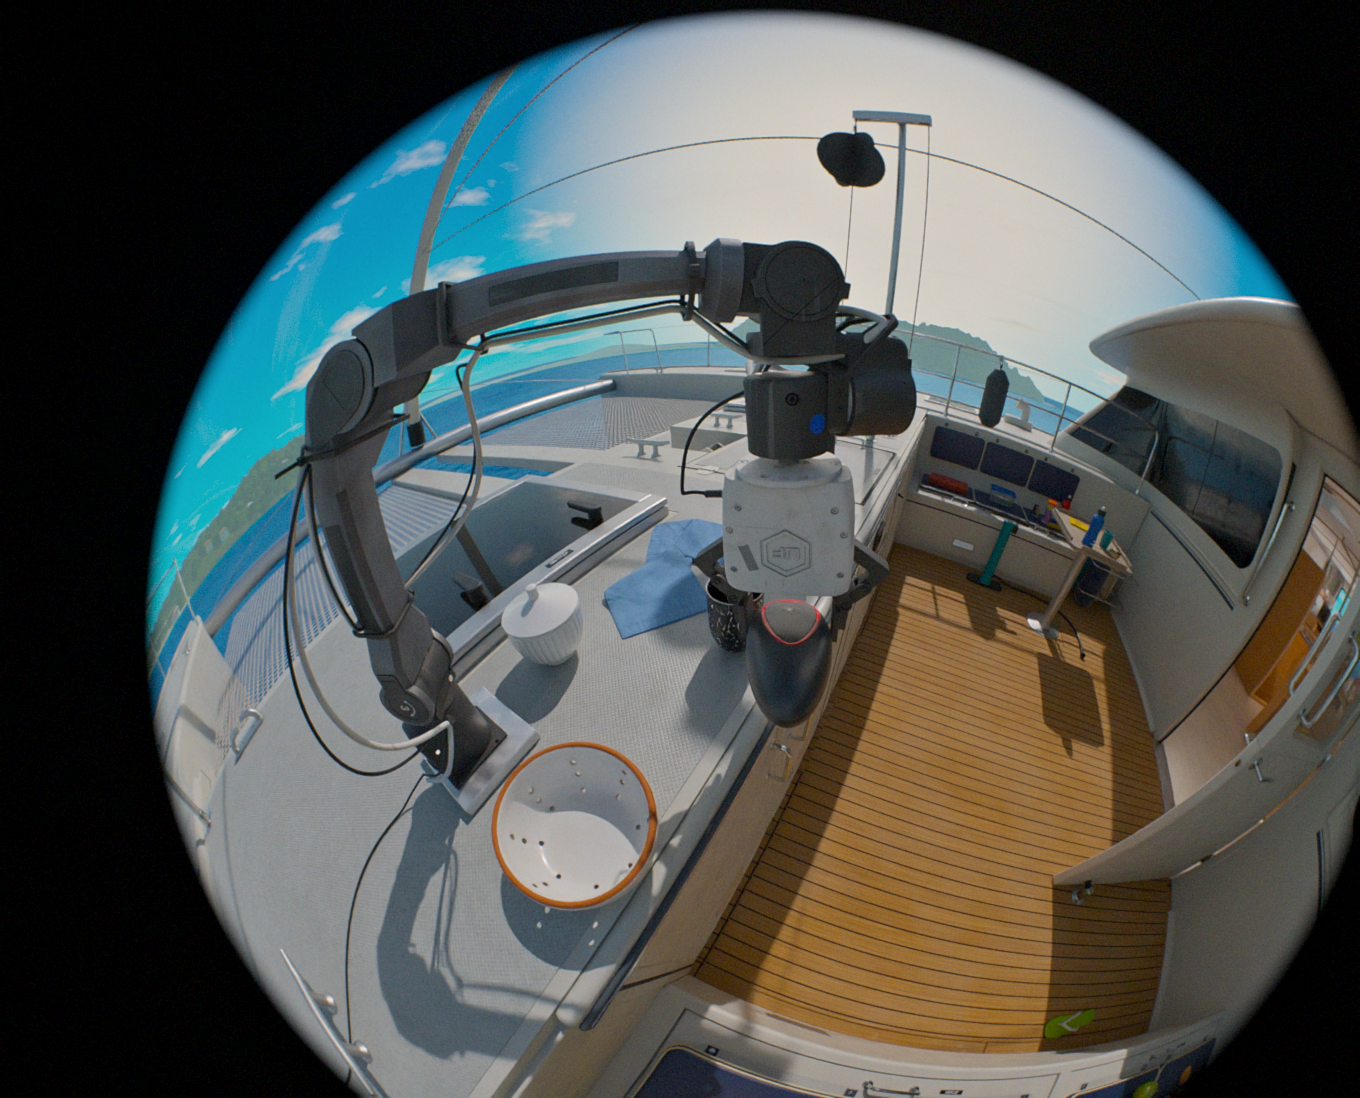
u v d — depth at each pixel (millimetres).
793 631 300
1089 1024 457
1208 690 1066
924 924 931
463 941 200
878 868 1091
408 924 186
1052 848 1074
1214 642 1062
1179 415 1284
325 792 247
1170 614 1533
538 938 229
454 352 141
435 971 161
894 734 1503
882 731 1514
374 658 208
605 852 298
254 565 939
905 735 1500
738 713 445
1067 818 1160
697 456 1149
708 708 446
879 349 189
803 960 861
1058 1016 542
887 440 1494
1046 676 1771
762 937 916
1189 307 375
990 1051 524
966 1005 685
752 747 422
